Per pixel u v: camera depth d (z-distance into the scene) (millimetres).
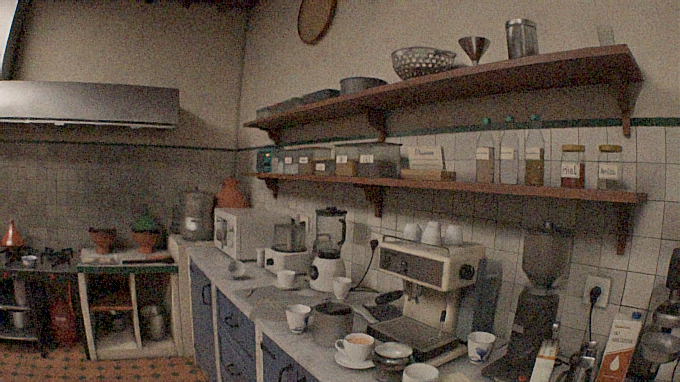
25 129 2199
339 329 1072
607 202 820
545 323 798
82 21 2478
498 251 1150
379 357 857
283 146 2528
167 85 2974
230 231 2187
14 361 1682
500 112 1157
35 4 2184
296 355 1023
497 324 1121
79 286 2088
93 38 2560
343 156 1570
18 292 1889
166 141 3004
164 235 3022
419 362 904
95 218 2683
